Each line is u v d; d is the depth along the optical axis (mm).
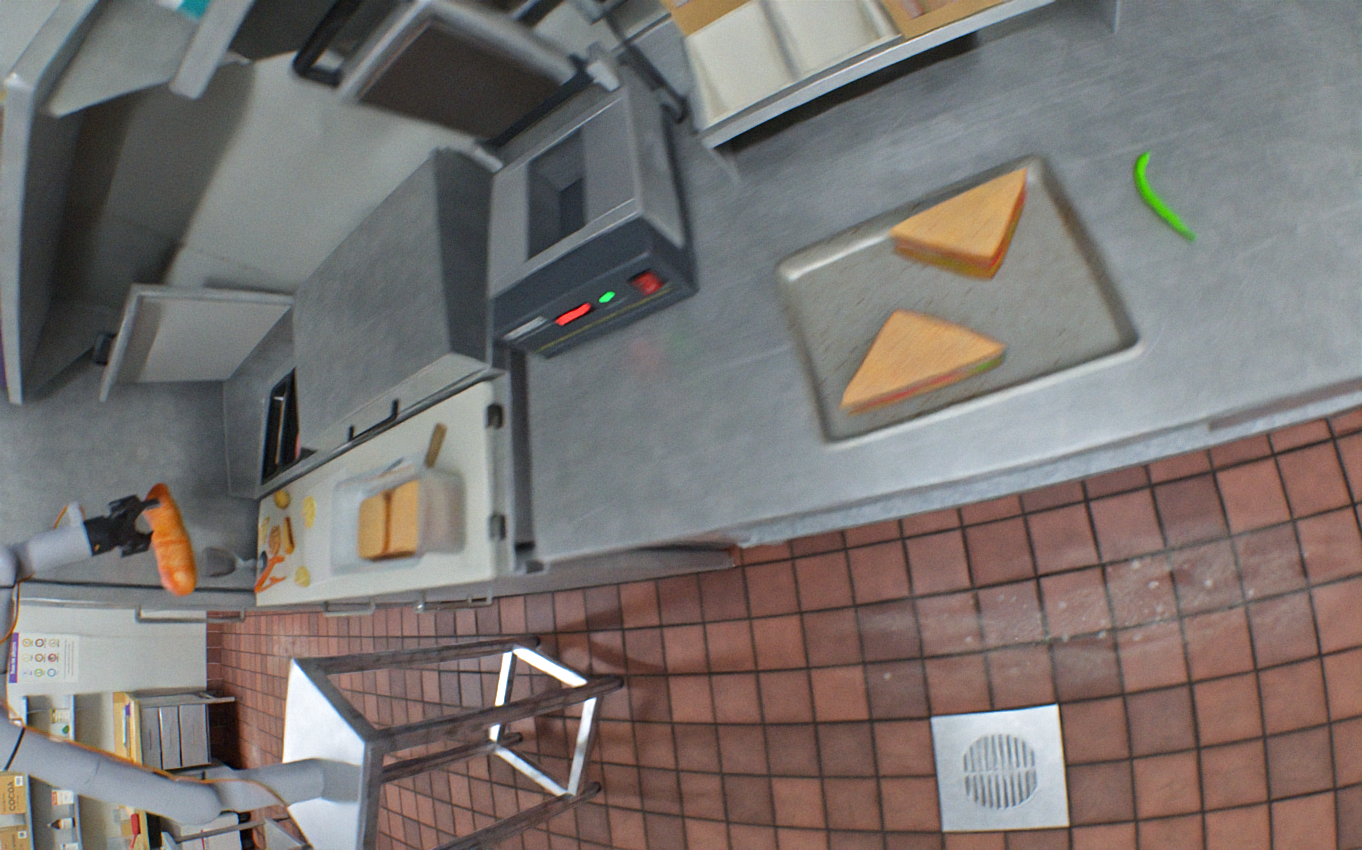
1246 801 751
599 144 657
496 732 1786
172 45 508
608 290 642
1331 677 705
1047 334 450
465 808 2014
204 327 1063
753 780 1399
